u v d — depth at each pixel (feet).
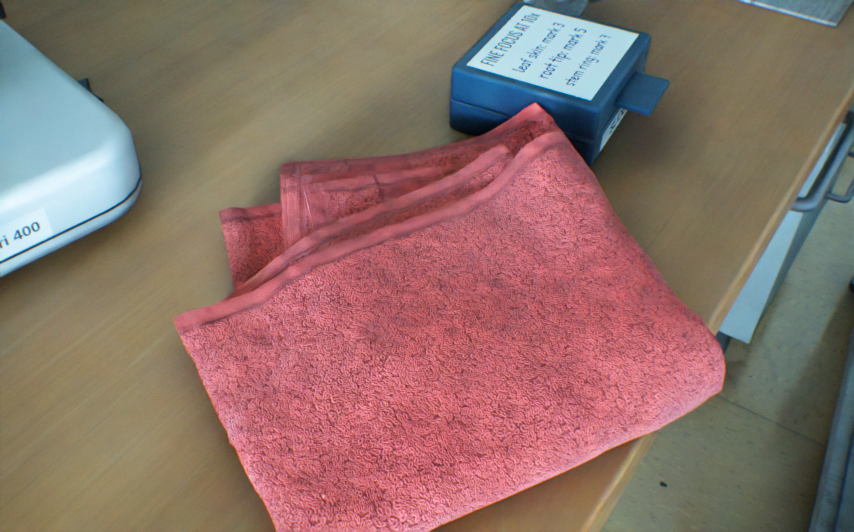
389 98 1.664
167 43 1.814
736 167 1.509
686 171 1.500
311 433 1.008
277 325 1.129
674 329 1.069
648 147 1.551
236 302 1.173
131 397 1.140
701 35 1.847
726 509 3.846
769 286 3.858
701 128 1.595
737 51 1.799
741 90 1.690
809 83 1.710
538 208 1.228
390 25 1.874
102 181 1.293
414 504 0.949
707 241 1.368
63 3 1.942
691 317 1.094
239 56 1.776
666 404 1.047
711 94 1.679
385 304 1.116
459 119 1.565
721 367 1.085
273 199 1.440
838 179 5.584
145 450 1.080
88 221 1.310
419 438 0.986
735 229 1.389
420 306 1.115
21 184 1.225
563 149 1.291
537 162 1.264
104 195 1.308
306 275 1.166
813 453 4.062
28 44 1.518
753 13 1.920
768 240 1.454
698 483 3.942
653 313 1.078
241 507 1.022
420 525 0.954
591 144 1.462
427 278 1.153
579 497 1.034
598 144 1.494
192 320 1.152
